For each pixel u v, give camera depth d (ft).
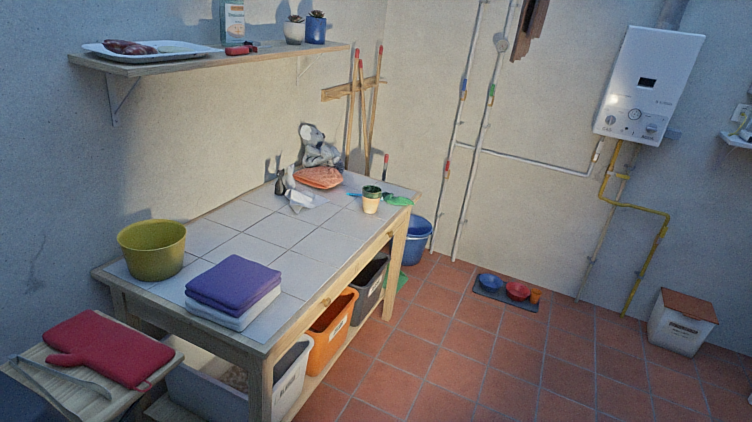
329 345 5.805
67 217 3.872
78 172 3.846
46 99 3.444
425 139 9.241
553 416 6.397
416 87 8.918
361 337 7.350
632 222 8.155
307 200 6.016
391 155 9.705
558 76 7.787
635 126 7.148
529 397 6.654
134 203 4.473
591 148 7.987
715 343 8.327
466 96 8.571
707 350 8.160
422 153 9.383
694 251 7.905
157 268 4.087
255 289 3.832
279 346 4.030
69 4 3.402
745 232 7.480
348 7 7.241
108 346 3.290
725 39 6.686
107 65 3.337
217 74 5.006
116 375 3.087
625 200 8.068
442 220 9.764
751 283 7.720
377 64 8.479
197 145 5.036
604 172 8.043
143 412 5.069
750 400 7.062
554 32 7.570
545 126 8.174
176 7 4.270
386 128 9.520
